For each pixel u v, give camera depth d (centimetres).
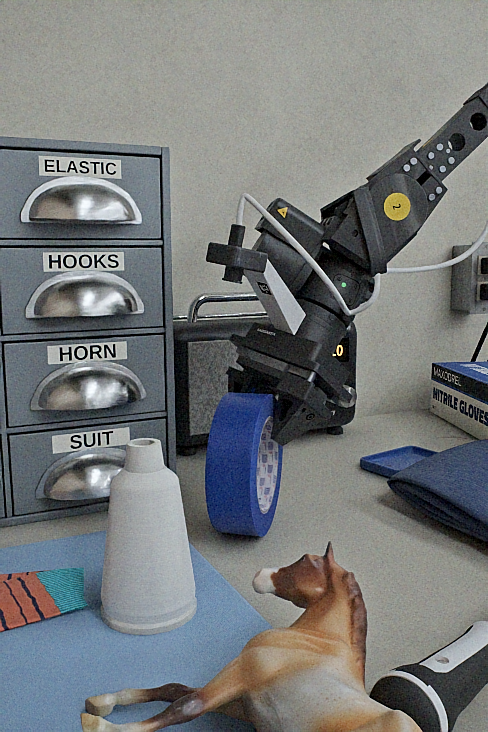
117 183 58.5
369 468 72.6
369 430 90.6
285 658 30.2
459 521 55.8
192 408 77.2
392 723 24.8
